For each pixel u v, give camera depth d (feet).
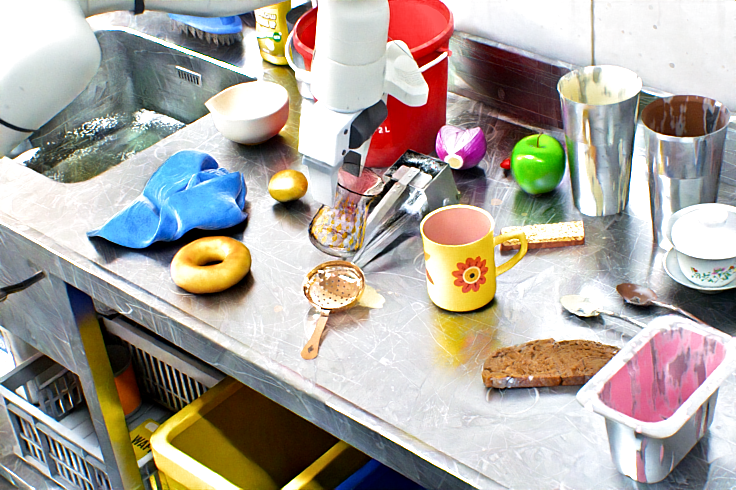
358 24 4.198
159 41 7.770
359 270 5.515
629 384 4.549
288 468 7.818
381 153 6.278
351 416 4.908
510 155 5.986
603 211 5.787
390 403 4.961
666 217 5.450
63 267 6.026
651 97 5.962
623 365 4.499
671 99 5.447
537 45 6.362
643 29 5.880
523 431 4.762
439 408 4.909
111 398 6.788
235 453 7.442
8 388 8.179
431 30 6.465
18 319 6.958
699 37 5.694
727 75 5.687
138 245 5.971
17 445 8.422
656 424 4.245
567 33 6.196
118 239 5.977
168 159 6.166
